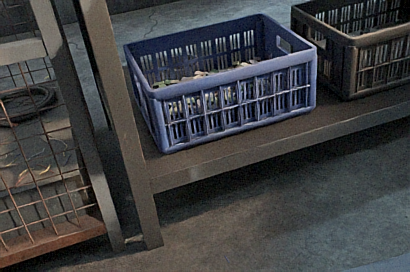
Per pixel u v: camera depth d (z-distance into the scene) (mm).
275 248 1041
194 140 1039
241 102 1039
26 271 1067
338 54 1124
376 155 1282
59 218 1033
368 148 1312
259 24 1256
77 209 995
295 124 1091
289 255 1020
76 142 1212
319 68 1233
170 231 1120
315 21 1171
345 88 1124
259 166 1295
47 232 1020
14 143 1126
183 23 2337
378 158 1270
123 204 1222
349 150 1313
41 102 1235
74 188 1007
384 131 1373
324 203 1145
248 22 1257
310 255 1015
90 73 1945
